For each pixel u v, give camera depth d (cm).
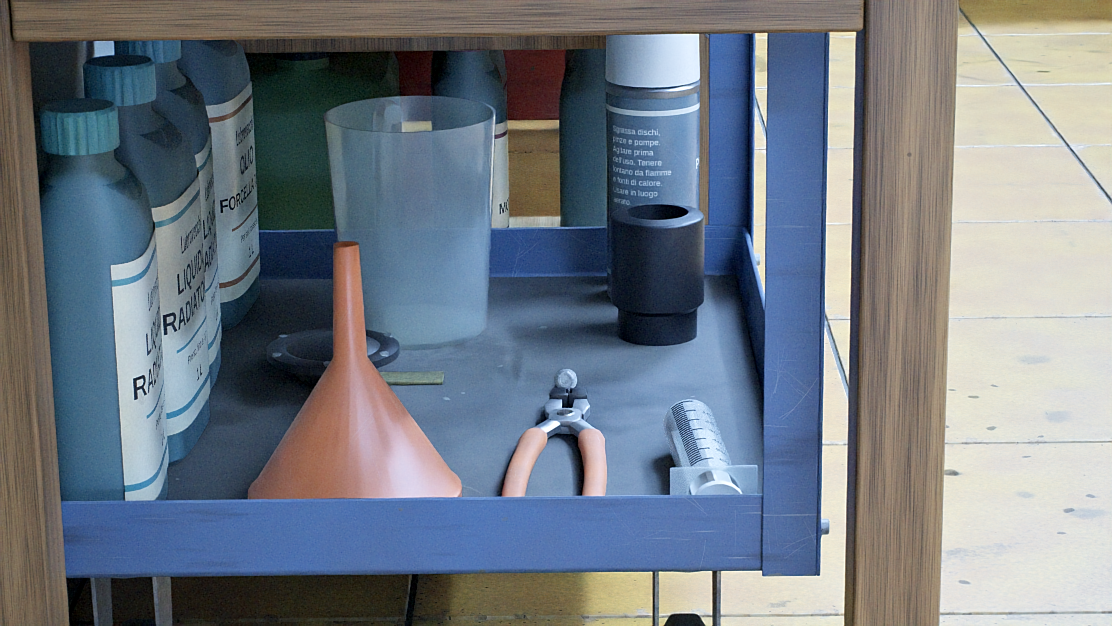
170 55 162.9
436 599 180.2
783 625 175.3
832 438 210.3
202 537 142.3
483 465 156.8
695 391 169.4
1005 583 181.6
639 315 178.4
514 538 142.2
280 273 196.0
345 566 142.8
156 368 146.3
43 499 136.3
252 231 186.5
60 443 143.4
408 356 177.2
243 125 183.0
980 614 177.1
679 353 177.1
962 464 204.2
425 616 177.5
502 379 172.3
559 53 250.3
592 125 213.5
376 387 148.2
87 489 144.0
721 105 192.6
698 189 187.9
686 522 141.9
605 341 179.9
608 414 165.3
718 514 141.8
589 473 152.1
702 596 180.1
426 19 129.0
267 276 196.0
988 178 290.9
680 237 176.4
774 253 137.3
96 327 141.4
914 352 133.6
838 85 338.7
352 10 128.9
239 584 183.2
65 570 141.8
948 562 185.3
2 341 133.8
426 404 167.6
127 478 143.9
